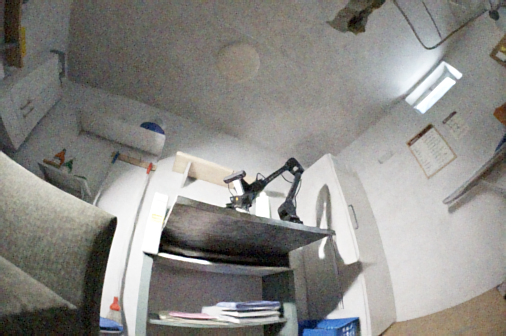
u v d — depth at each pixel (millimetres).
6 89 387
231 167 1911
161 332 785
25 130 722
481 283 447
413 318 861
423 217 1199
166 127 1748
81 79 1349
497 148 453
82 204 297
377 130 1944
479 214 681
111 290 781
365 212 1609
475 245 638
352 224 1353
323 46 1331
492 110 594
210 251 1063
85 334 146
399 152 1612
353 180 1851
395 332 771
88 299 193
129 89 1590
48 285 146
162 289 968
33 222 181
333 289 1249
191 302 1010
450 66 1005
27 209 181
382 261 1319
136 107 1671
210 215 642
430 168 1237
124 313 741
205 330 926
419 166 1361
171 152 1620
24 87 552
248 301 1201
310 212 1828
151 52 1319
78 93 1319
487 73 564
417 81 1426
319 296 1334
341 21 796
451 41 865
